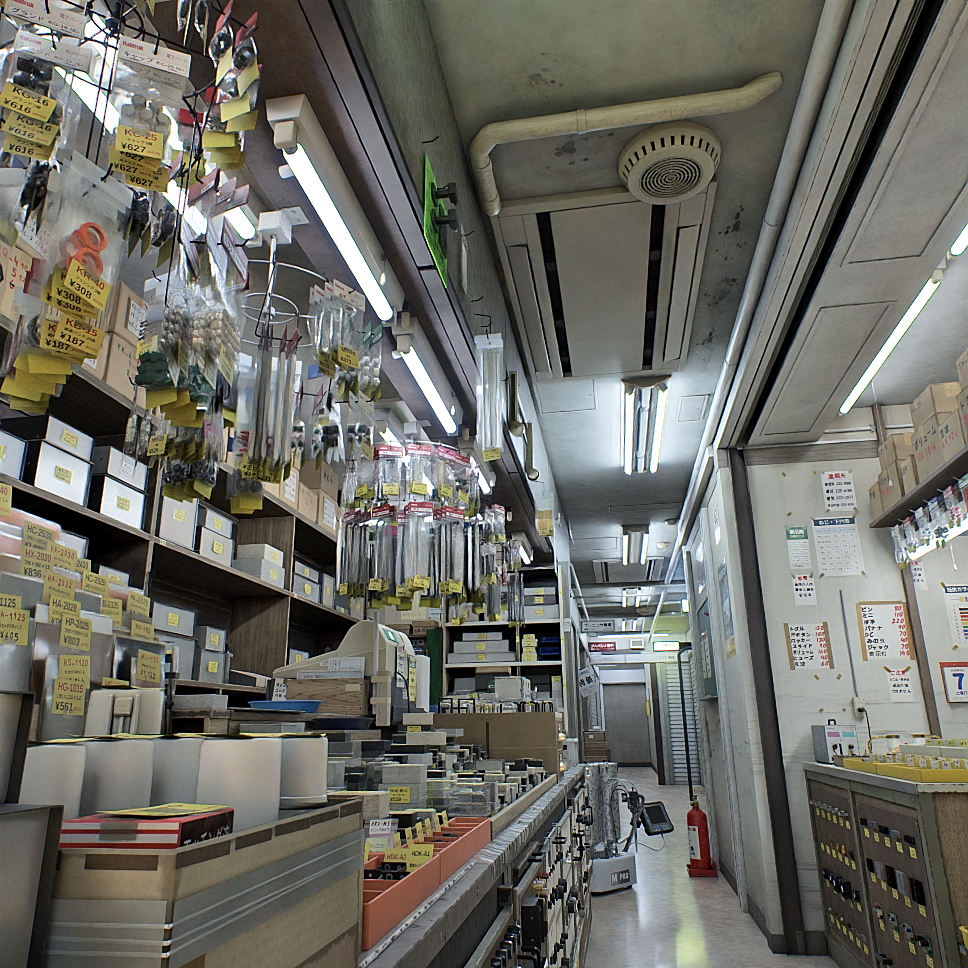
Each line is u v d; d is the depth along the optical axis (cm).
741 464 395.3
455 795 171.9
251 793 51.1
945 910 205.6
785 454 392.9
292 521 386.4
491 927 112.2
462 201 205.7
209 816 45.5
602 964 317.8
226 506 369.3
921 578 364.4
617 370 343.0
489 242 255.5
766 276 260.8
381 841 108.2
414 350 202.6
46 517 233.6
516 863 148.1
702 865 502.2
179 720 166.8
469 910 98.5
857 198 211.6
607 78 191.8
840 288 254.4
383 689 250.6
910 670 353.6
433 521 315.6
